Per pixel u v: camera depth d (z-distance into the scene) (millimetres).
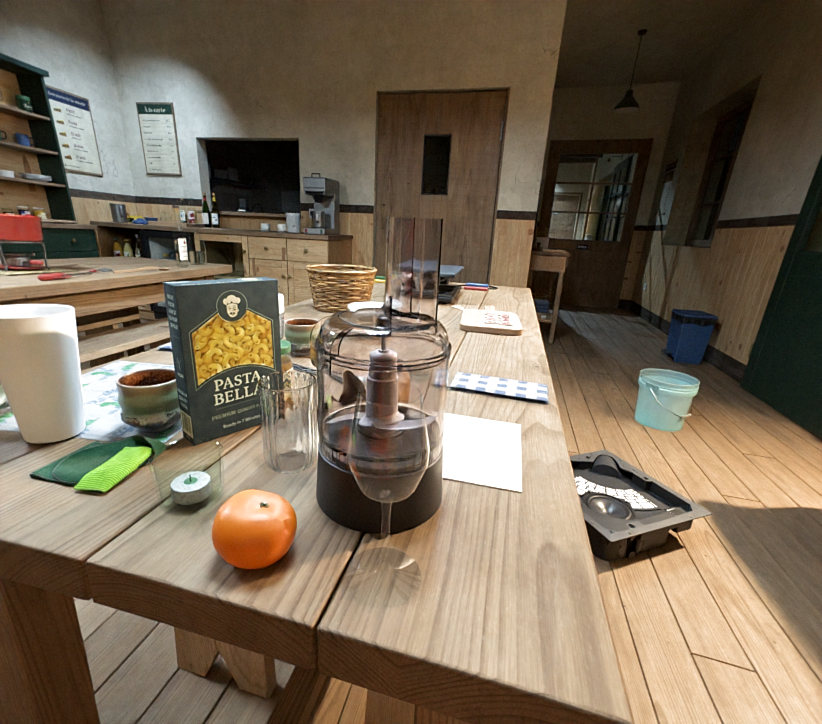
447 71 3650
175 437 557
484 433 608
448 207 4014
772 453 2311
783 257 3036
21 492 436
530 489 483
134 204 4829
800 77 3304
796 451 2350
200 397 529
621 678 284
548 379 854
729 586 1407
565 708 265
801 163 3113
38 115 3614
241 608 321
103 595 360
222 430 562
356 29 3745
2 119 3601
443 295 1643
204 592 330
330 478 407
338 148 4073
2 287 1517
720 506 1824
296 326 887
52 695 652
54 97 3944
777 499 1901
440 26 3573
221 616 328
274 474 488
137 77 4408
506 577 358
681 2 3978
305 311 1394
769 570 1488
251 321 556
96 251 3981
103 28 4332
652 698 1054
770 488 1982
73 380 528
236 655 988
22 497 429
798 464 2212
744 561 1520
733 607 1329
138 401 531
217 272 2572
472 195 3929
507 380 813
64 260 2436
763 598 1371
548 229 6703
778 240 3220
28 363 486
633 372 3590
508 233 3890
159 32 4217
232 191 6421
